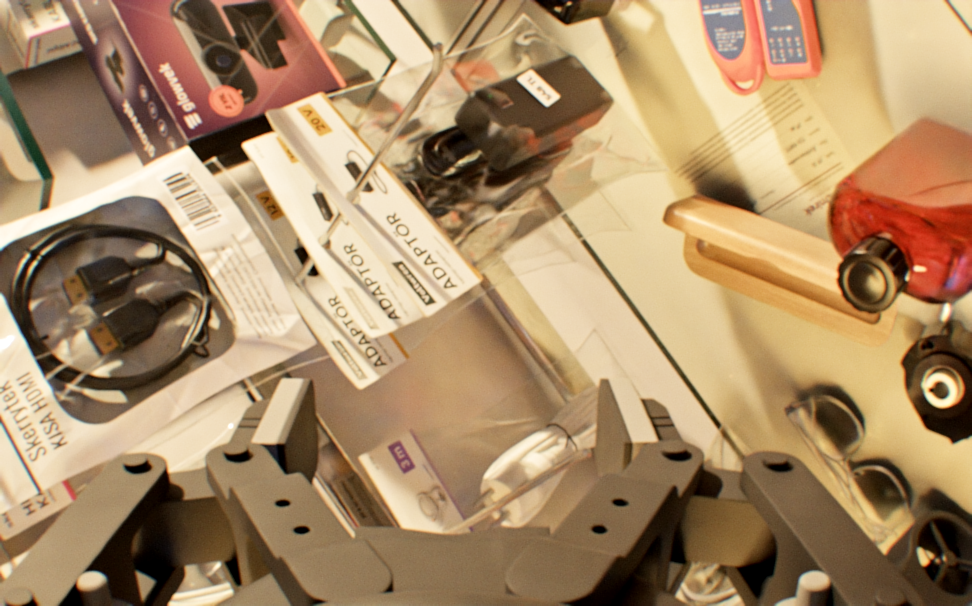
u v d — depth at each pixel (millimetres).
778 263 595
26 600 113
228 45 576
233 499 145
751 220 637
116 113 587
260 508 138
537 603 83
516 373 747
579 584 115
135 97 559
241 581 160
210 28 573
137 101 559
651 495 143
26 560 126
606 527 134
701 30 646
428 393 699
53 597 118
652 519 136
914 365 586
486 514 526
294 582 117
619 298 843
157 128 553
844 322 630
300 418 192
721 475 170
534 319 753
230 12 587
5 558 472
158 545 159
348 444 648
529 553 122
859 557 130
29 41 609
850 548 133
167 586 158
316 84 601
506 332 762
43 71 663
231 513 149
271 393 613
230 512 150
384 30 865
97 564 130
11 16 619
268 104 574
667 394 816
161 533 159
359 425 659
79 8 576
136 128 573
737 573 164
